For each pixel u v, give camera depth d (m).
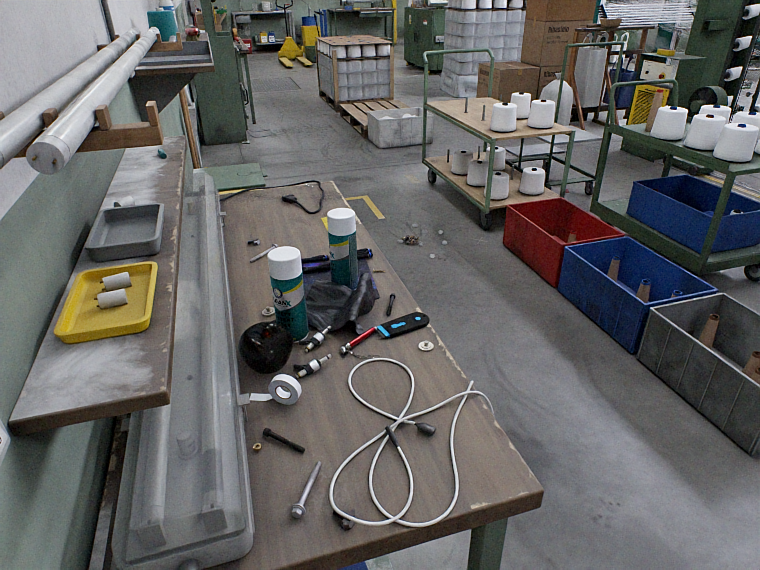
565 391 2.212
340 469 0.763
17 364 0.560
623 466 1.869
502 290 2.933
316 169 4.858
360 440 0.816
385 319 1.105
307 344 1.033
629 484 1.803
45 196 0.727
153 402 0.553
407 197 4.203
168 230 0.910
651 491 1.777
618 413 2.096
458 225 3.713
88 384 0.563
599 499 1.753
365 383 0.931
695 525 1.665
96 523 0.713
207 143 5.605
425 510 0.707
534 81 6.100
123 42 1.072
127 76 0.744
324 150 5.398
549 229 3.482
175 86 1.712
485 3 7.146
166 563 0.612
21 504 0.518
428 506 0.712
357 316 1.044
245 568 0.640
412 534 0.688
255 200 1.717
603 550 1.597
